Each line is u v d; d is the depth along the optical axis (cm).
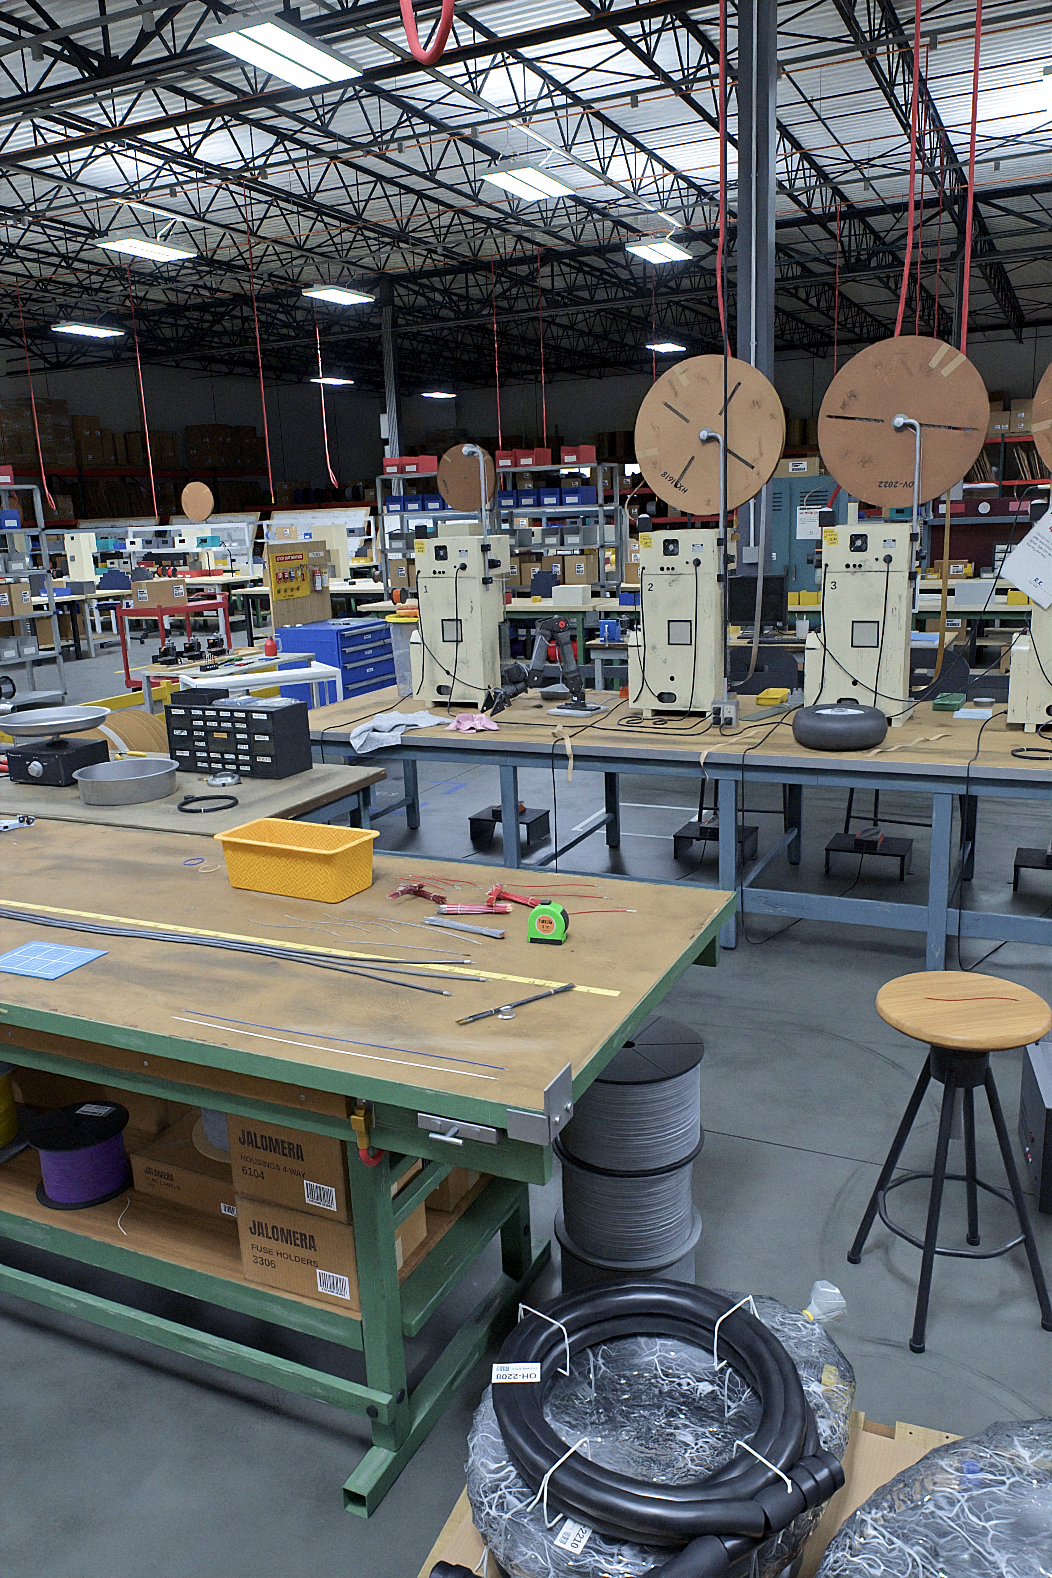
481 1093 154.5
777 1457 154.6
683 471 462.5
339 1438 211.9
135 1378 228.9
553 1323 182.0
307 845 248.8
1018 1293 242.4
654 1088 216.0
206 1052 172.8
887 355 420.5
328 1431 213.6
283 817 308.4
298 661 718.6
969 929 393.4
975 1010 223.3
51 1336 241.7
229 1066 171.4
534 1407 165.2
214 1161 233.2
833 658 443.7
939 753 395.4
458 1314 243.2
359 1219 192.1
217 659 678.9
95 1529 194.9
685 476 462.2
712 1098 326.2
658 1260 225.0
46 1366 233.2
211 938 214.4
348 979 194.2
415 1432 207.3
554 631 492.7
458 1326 239.6
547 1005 180.8
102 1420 218.5
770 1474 152.7
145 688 651.8
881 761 387.4
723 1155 297.8
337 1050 168.3
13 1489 203.7
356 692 762.7
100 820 305.0
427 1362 229.9
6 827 300.0
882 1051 349.4
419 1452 208.0
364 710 529.7
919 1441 190.6
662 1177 219.7
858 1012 376.2
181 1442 212.5
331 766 358.4
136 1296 253.1
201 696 352.3
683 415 456.9
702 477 459.4
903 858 498.4
